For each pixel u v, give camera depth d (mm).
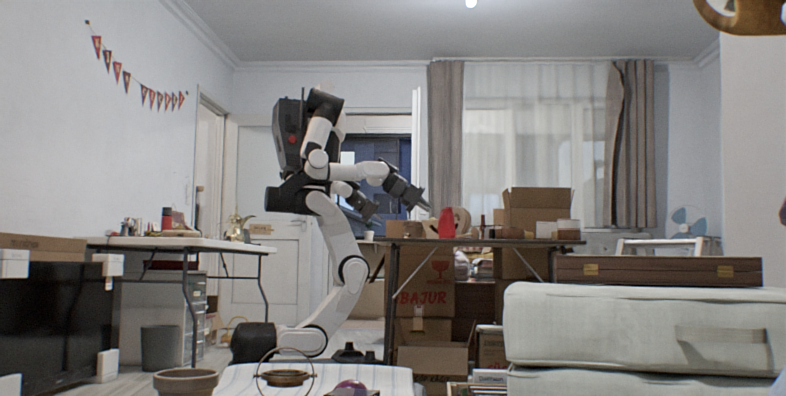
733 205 2037
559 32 5750
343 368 1747
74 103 3858
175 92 5336
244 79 6814
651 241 3342
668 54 6278
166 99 5141
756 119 1941
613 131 6226
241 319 6456
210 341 5117
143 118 4762
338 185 3377
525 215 3324
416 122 5779
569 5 5163
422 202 2849
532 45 6094
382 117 8734
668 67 6492
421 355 3137
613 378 1180
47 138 3595
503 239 3017
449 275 3609
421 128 6635
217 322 5147
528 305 1225
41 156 3542
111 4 4281
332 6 5266
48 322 2989
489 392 1836
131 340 4051
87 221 4015
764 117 1907
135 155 4642
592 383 1185
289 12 5406
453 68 6393
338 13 5409
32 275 2867
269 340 2865
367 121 8743
